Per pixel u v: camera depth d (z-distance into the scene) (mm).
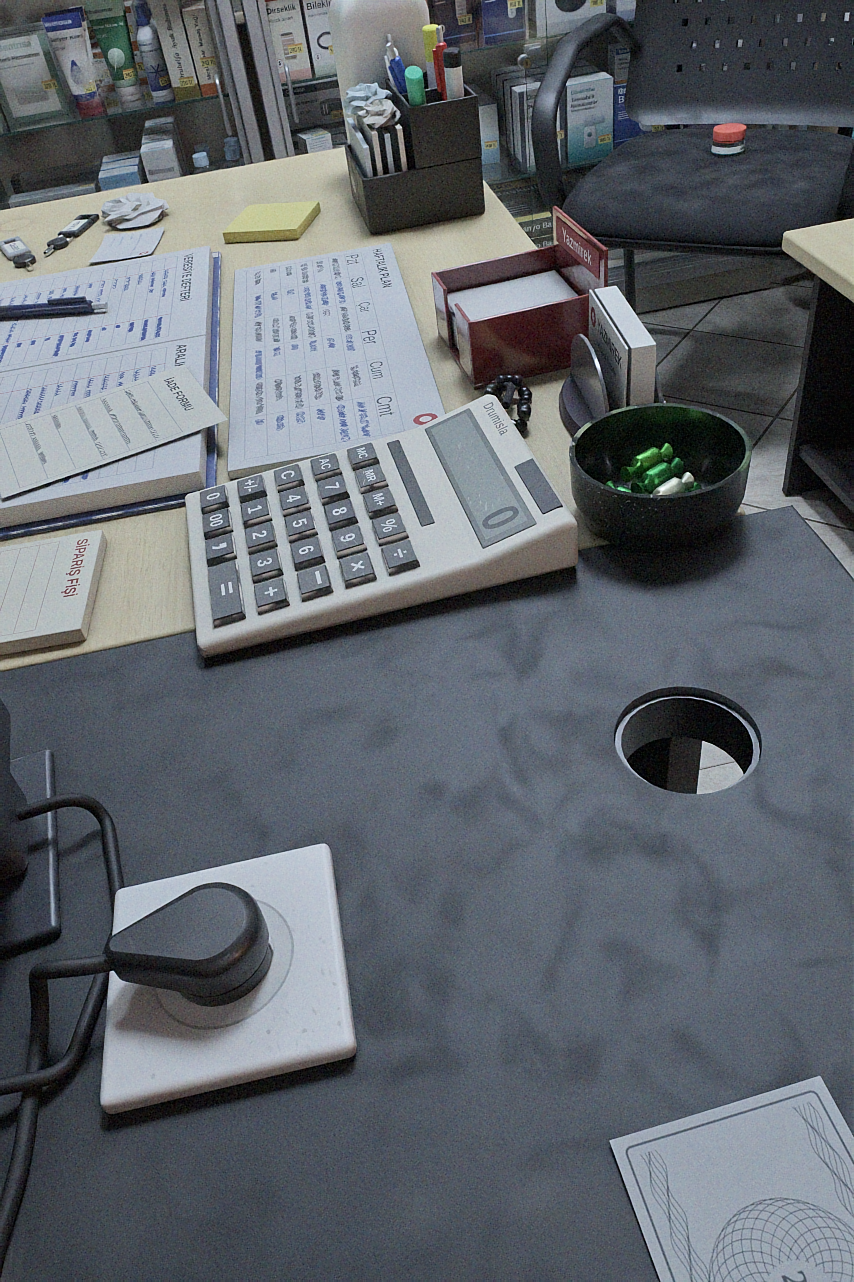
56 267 932
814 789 371
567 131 2154
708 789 1295
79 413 647
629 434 533
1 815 345
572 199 1722
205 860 381
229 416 645
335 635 474
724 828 363
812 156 1679
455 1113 298
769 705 406
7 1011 343
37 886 375
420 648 459
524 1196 278
